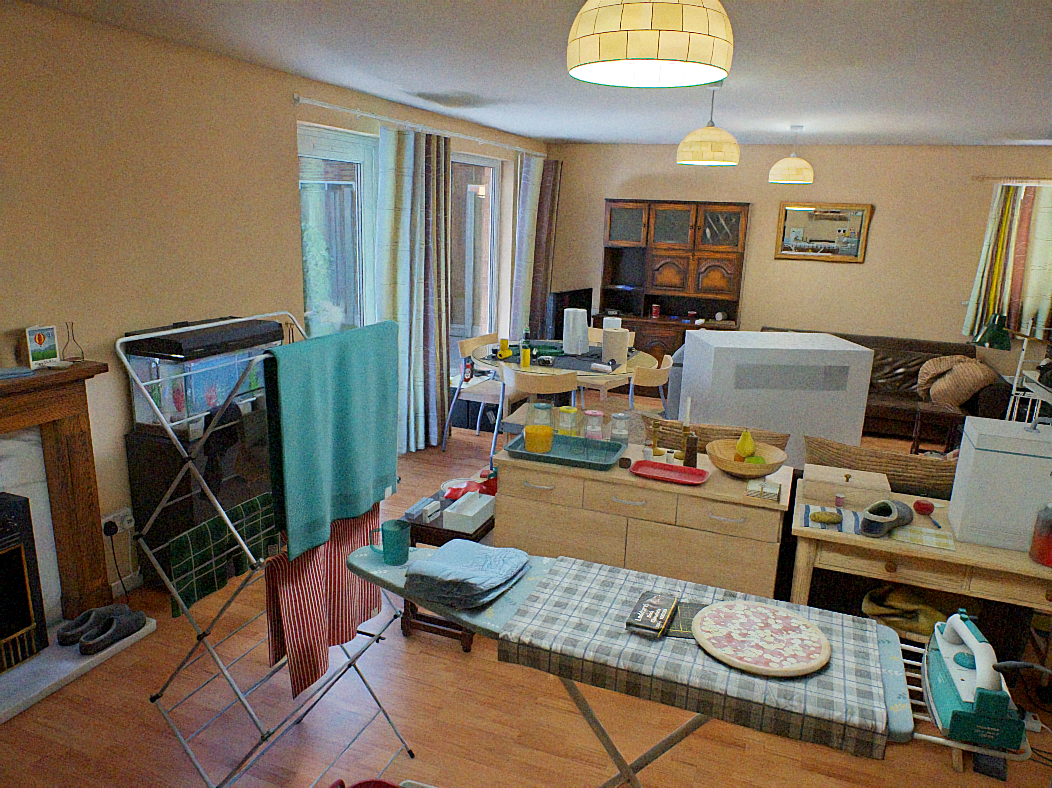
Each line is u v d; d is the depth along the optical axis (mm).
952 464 2733
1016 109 4131
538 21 2572
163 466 3086
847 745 1191
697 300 7118
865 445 5754
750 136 6024
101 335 2988
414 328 4962
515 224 6835
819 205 6547
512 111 4999
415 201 4788
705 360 4530
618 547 2665
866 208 6422
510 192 6700
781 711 1216
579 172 7288
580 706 1556
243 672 2728
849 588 2830
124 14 2686
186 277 3354
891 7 2250
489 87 4030
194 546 1820
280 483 1619
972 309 6230
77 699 2550
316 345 1643
